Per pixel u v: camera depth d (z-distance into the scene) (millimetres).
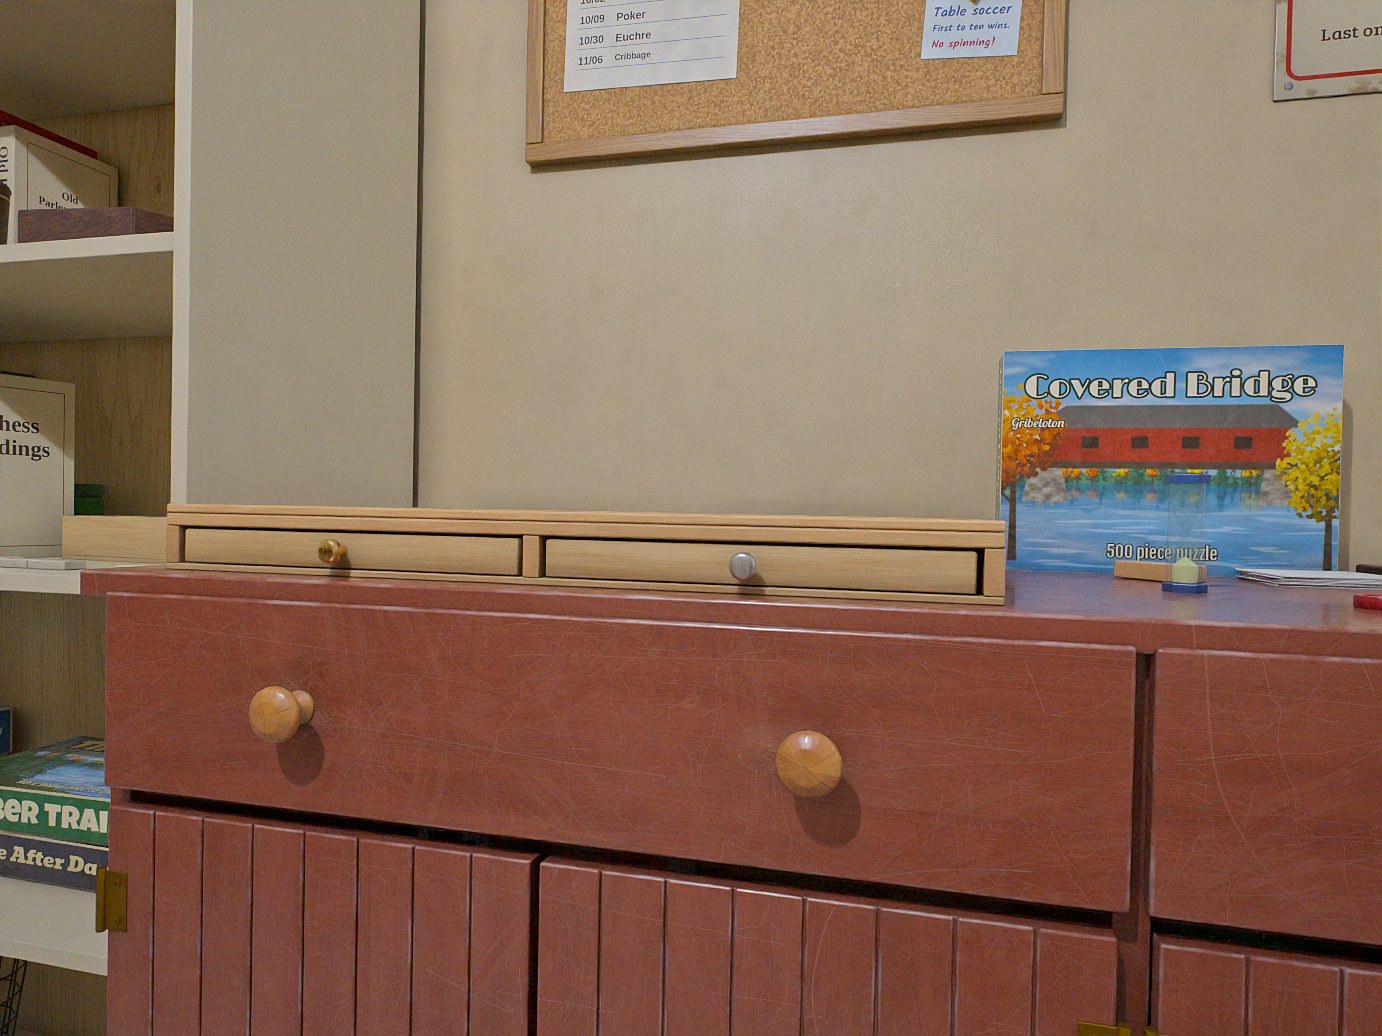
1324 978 457
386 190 1077
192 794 642
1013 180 969
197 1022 643
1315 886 459
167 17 1012
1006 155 971
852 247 1015
